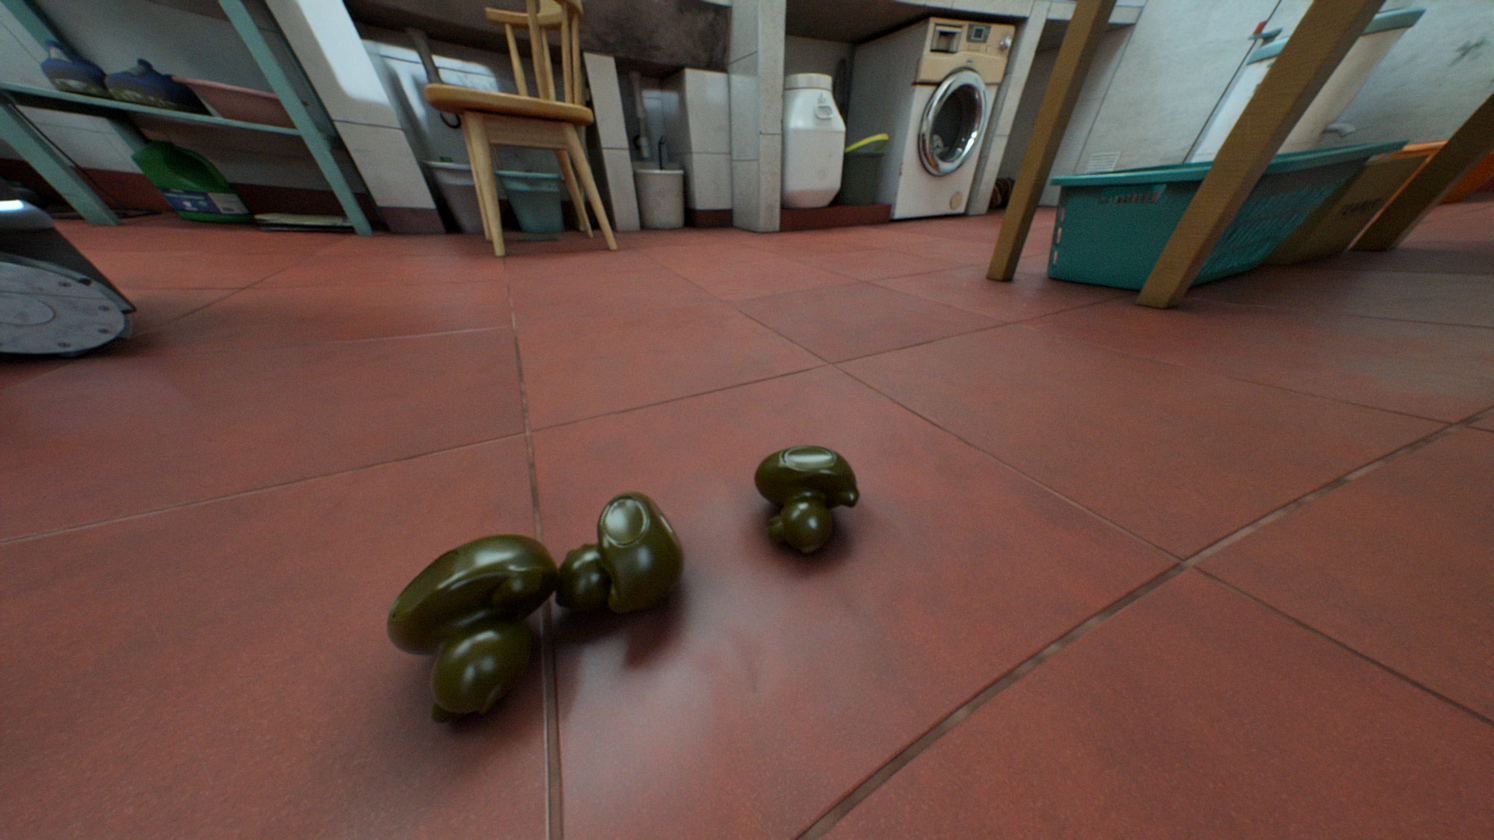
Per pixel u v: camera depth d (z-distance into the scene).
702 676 0.267
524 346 0.758
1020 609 0.311
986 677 0.270
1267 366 0.677
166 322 0.810
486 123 1.387
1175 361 0.698
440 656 0.237
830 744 0.239
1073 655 0.285
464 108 1.384
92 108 1.639
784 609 0.306
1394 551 0.377
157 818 0.235
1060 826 0.219
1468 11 2.082
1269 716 0.267
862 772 0.229
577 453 0.473
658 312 0.951
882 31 2.430
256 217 1.639
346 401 0.577
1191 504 0.412
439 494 0.416
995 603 0.314
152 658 0.299
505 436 0.504
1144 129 2.775
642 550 0.273
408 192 1.768
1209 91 2.562
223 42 1.761
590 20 1.787
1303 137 2.131
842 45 2.611
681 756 0.234
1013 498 0.412
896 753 0.237
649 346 0.765
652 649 0.282
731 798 0.221
